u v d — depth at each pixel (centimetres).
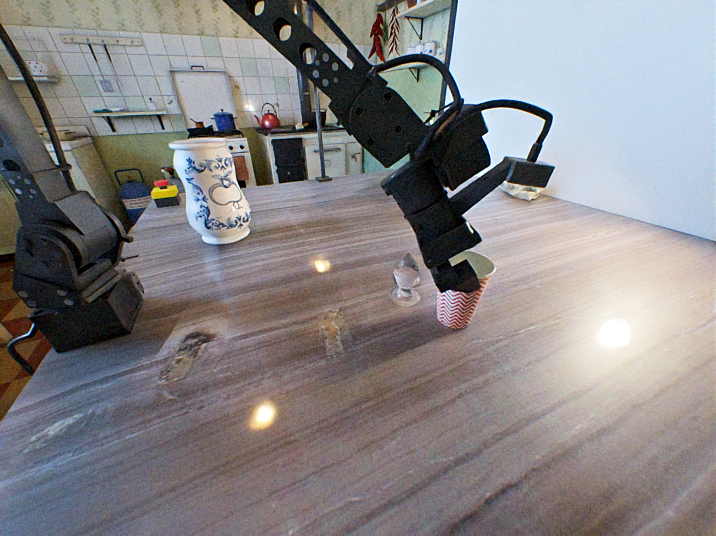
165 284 53.2
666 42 63.4
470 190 31.9
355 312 44.9
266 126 282.2
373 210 86.6
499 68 101.1
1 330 146.9
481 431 28.4
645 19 65.6
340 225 76.7
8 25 202.6
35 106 226.4
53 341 38.0
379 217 81.3
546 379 33.5
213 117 276.8
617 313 43.3
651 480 24.5
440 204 31.9
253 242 68.5
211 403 31.8
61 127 236.7
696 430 28.1
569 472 25.2
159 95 255.2
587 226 72.4
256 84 282.5
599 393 31.8
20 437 28.9
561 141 88.0
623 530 21.7
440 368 35.2
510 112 101.1
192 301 48.4
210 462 26.5
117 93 243.0
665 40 63.5
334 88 26.7
